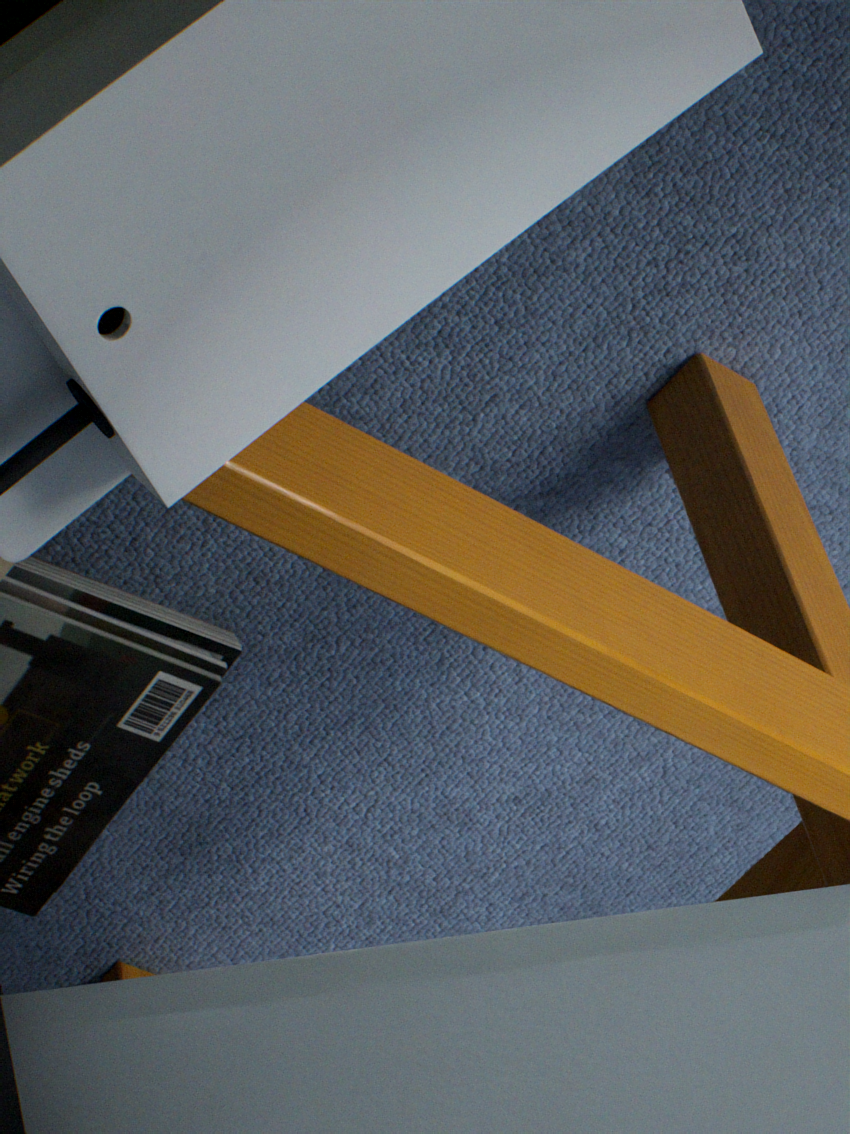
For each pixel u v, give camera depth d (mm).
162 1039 133
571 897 1829
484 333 1490
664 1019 133
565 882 1817
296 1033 133
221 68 331
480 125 359
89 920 1725
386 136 351
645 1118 127
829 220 1497
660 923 141
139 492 1502
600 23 361
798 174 1470
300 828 1718
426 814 1739
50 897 1701
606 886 1831
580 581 1185
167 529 1525
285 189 346
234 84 333
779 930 139
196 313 348
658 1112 127
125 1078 130
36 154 322
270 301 354
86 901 1712
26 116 324
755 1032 132
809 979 135
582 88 365
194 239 342
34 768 1570
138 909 1730
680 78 374
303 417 1105
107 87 323
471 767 1721
